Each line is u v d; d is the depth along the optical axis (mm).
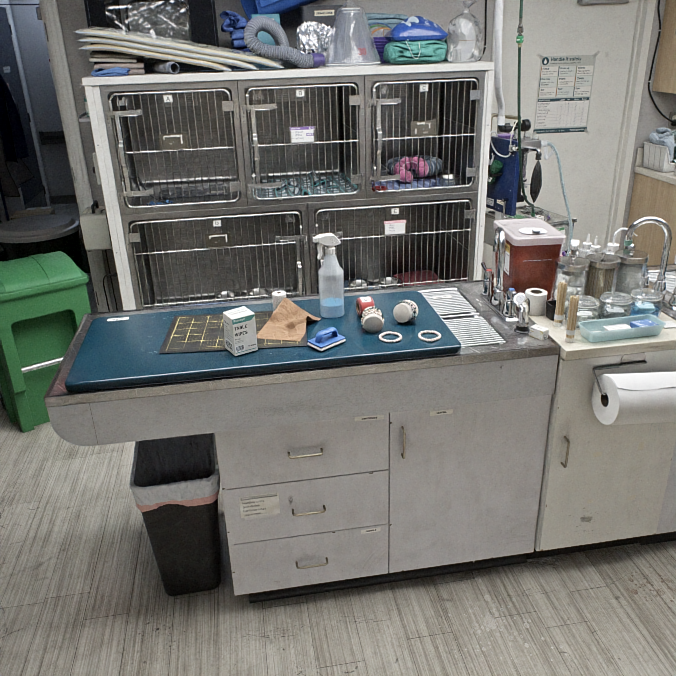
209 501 2193
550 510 2292
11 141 6459
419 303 2327
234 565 2200
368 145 3496
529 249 2289
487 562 2457
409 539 2279
